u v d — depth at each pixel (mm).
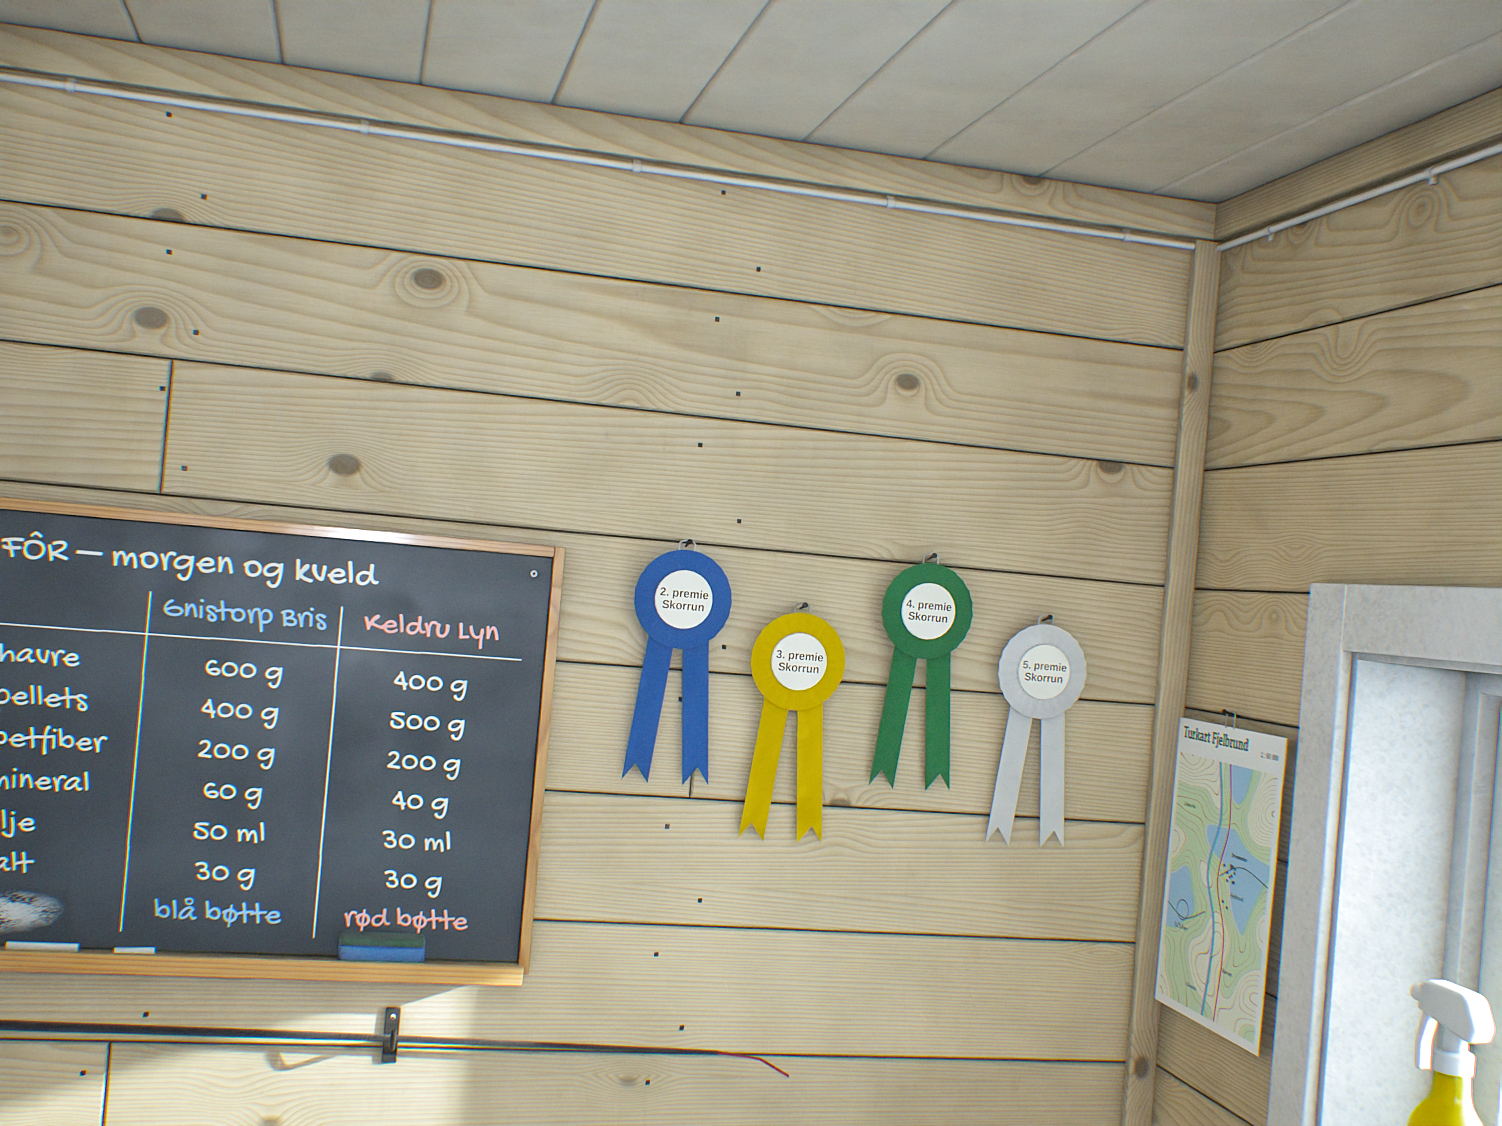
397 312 1851
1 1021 1731
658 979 1921
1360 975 1715
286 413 1825
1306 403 1851
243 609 1803
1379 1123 1721
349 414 1840
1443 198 1643
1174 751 2054
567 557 1895
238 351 1813
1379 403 1717
